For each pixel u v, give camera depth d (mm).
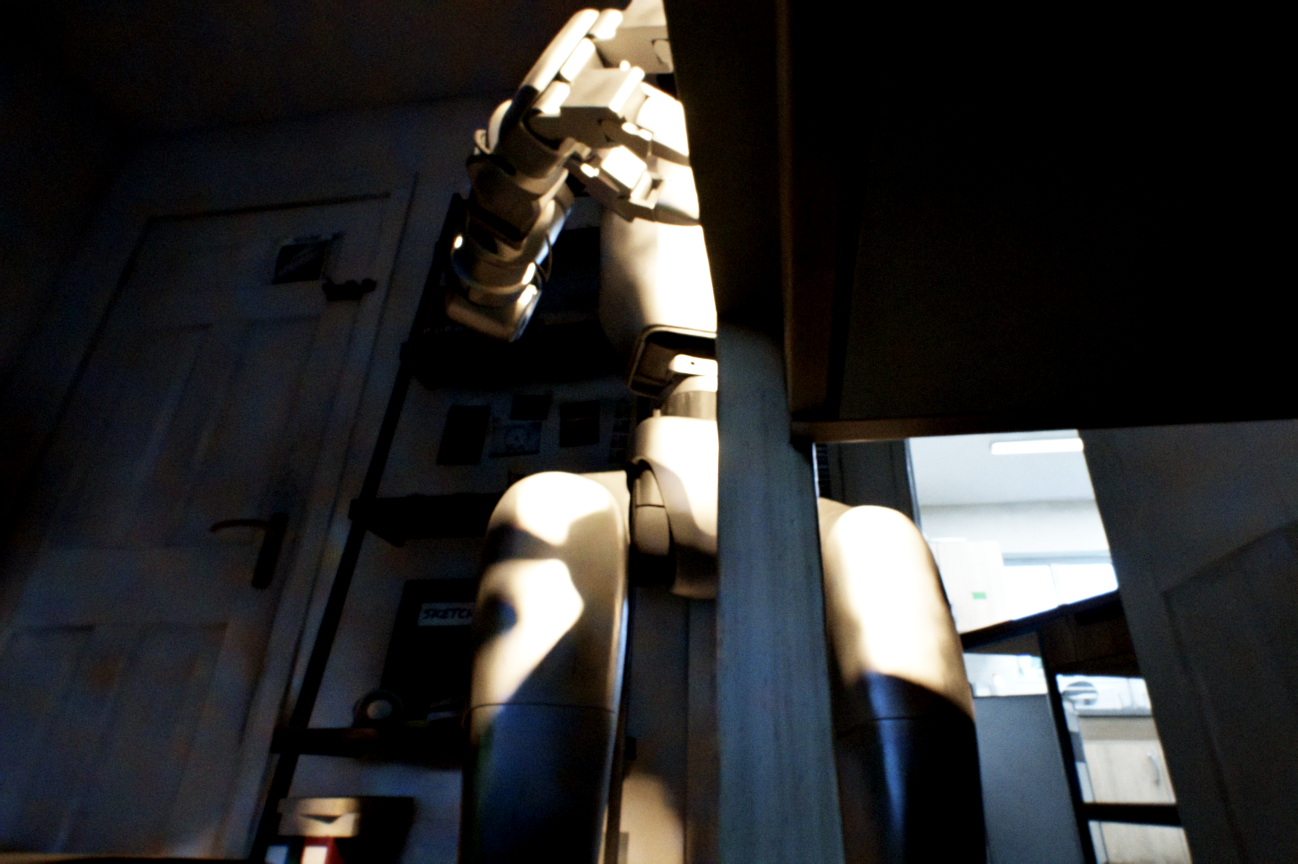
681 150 321
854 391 266
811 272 209
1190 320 223
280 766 1089
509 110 360
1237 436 898
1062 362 246
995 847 2892
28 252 1912
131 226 2029
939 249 195
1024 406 275
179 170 2140
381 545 1469
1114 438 1227
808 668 268
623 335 606
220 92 2109
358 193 1957
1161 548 1093
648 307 553
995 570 4590
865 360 246
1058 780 2842
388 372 1672
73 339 1855
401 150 2030
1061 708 1929
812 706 261
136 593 1507
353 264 1855
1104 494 1276
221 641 1439
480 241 528
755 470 307
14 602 1541
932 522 5106
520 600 396
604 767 370
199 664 1418
